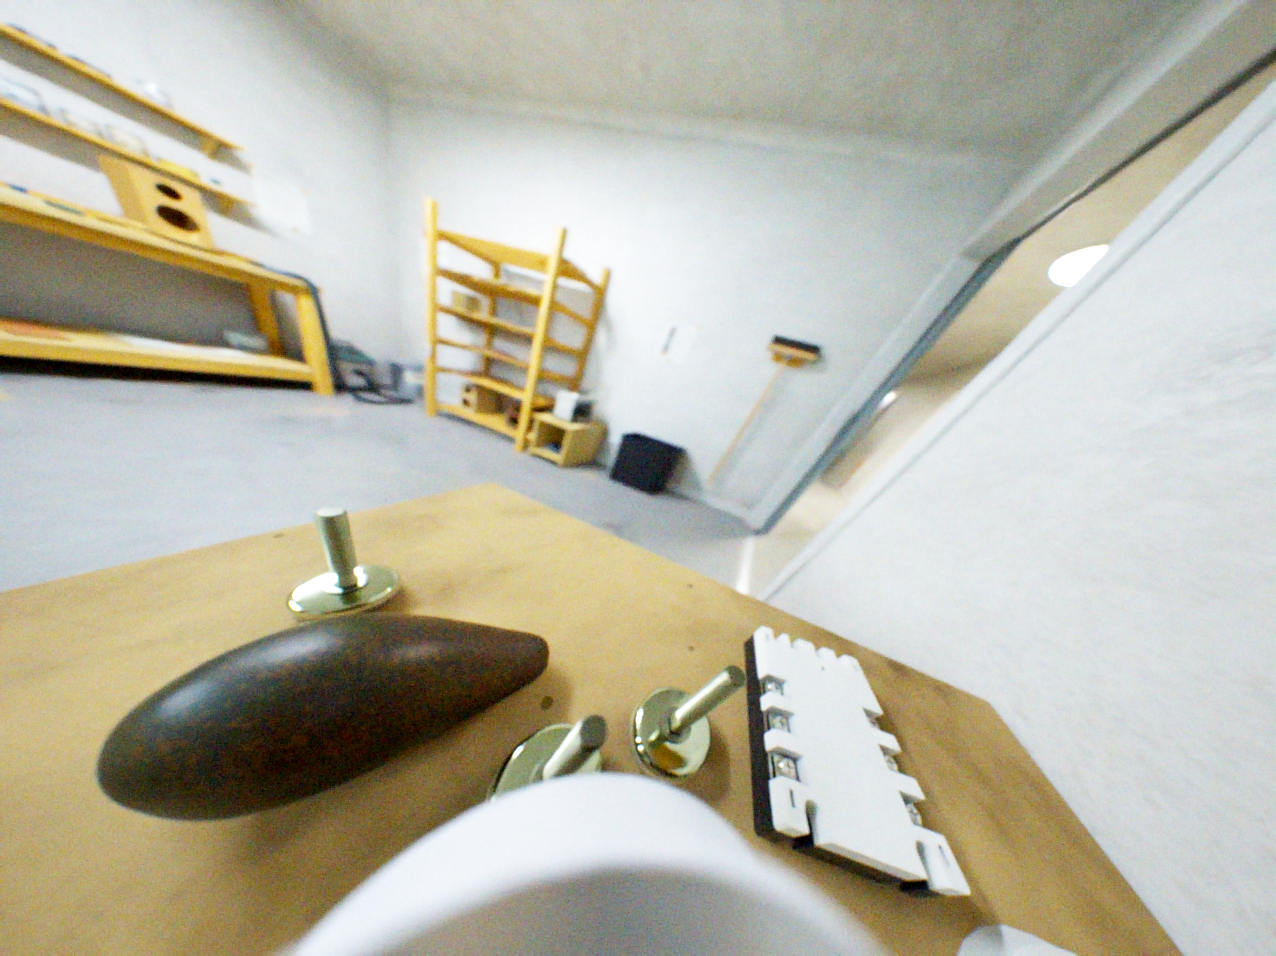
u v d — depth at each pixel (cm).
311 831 8.8
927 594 34.8
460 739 11.8
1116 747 16.9
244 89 148.6
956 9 82.0
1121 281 37.3
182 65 134.6
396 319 252.0
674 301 175.4
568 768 8.2
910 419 381.2
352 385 222.6
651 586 24.0
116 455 96.3
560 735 11.8
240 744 7.0
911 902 11.2
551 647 16.5
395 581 16.2
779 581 77.4
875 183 130.0
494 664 11.9
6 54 110.2
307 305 170.6
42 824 7.8
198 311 172.7
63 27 114.6
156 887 7.4
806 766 12.5
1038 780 17.7
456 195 194.7
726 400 187.6
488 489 30.9
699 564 138.4
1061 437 31.6
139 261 151.0
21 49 111.5
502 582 19.8
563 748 8.3
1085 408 31.2
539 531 26.5
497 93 159.9
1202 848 13.3
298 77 158.3
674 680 16.8
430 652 10.1
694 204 154.3
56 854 7.5
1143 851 14.4
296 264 192.4
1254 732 13.8
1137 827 14.9
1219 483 19.5
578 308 196.6
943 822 14.1
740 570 144.3
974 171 119.3
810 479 169.0
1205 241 30.5
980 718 21.0
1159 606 18.6
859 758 13.5
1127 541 21.8
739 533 186.7
